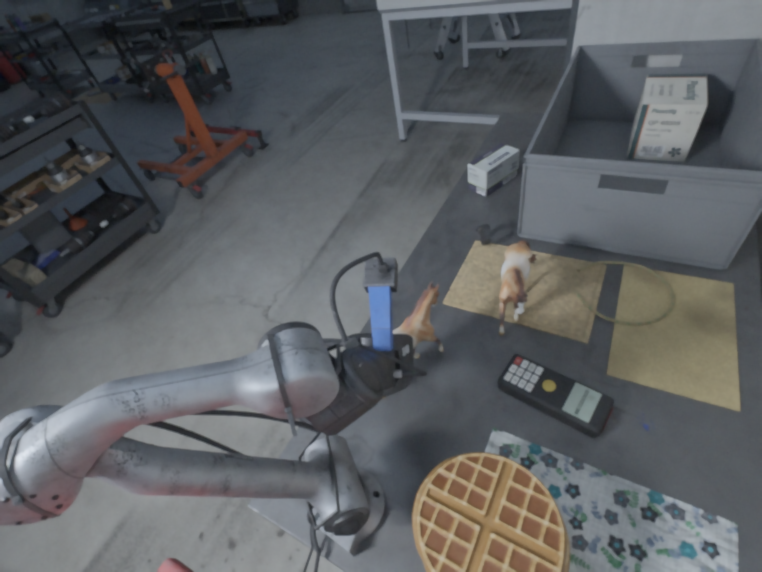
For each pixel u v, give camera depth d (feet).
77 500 5.248
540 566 1.506
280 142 11.410
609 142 3.850
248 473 1.495
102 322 7.567
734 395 2.116
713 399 2.122
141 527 4.858
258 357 1.183
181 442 5.536
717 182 2.305
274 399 1.138
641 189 3.318
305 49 17.155
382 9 8.055
